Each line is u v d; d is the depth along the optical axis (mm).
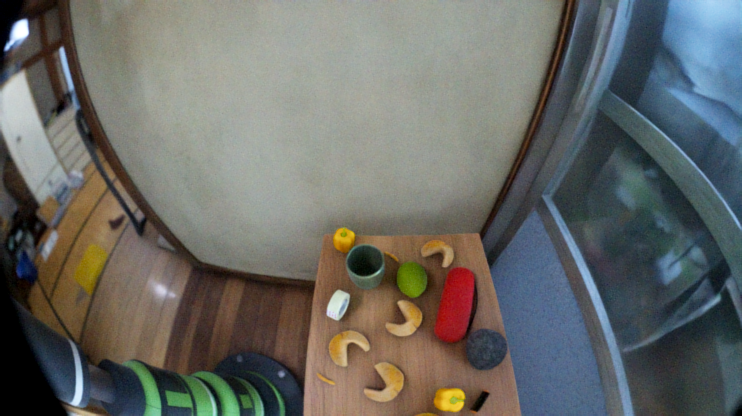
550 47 317
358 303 402
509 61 338
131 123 327
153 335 475
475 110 398
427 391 277
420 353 333
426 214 581
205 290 751
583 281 301
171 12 213
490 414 233
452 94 377
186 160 424
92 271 478
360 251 428
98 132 297
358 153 447
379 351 332
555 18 282
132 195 479
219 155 424
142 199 497
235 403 282
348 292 417
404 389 279
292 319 757
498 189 537
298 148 430
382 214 572
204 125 372
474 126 420
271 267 776
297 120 391
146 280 661
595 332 239
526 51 325
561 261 371
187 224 599
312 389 261
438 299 418
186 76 299
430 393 274
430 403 259
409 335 359
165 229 609
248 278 850
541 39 309
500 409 238
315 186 499
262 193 507
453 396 236
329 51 318
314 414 224
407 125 413
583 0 236
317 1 265
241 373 468
